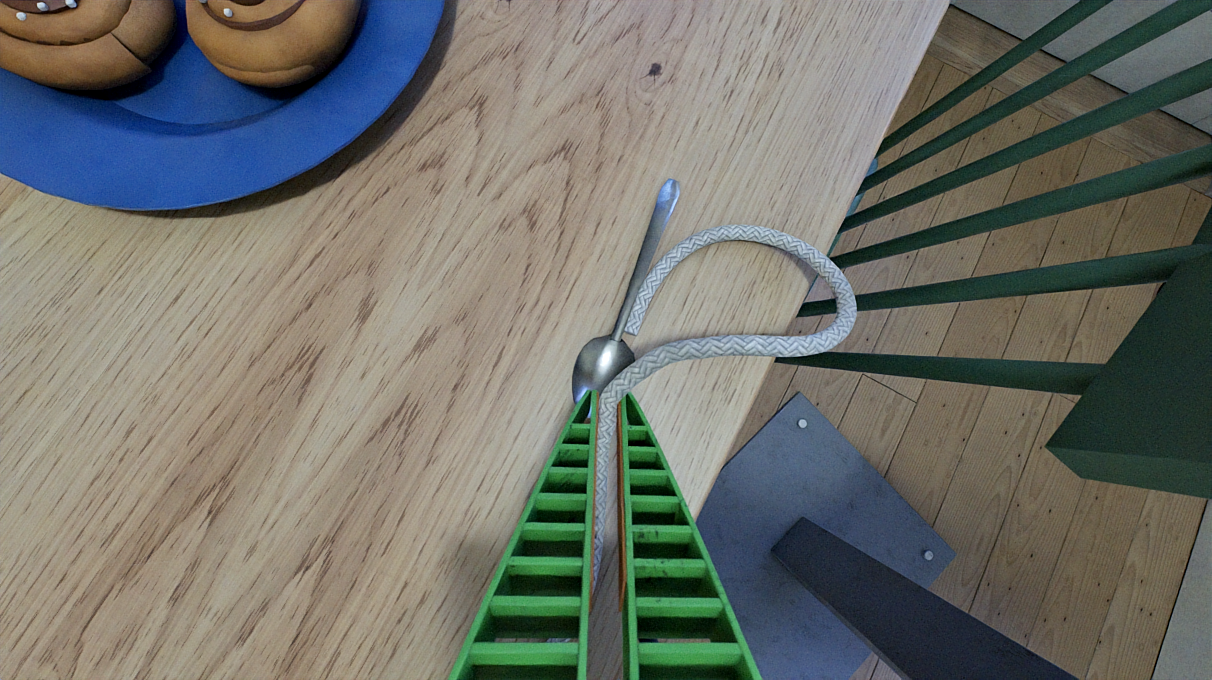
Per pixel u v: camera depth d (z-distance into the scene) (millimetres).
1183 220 1082
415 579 216
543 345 234
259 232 237
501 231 242
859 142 258
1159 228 1076
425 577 216
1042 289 243
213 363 226
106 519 214
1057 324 1031
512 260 240
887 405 988
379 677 209
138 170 220
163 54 244
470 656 110
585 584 125
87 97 234
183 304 230
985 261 1046
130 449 219
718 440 231
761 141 256
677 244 239
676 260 236
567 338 235
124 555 212
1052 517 968
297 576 214
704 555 135
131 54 222
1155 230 1074
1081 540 964
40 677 204
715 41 264
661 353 177
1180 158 217
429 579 216
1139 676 929
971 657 465
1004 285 260
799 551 842
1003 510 966
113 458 218
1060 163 1089
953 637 496
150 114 239
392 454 224
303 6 214
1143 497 983
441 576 217
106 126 226
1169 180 223
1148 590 955
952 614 518
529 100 254
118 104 239
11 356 223
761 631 900
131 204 214
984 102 1105
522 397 230
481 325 235
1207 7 257
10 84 225
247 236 236
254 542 215
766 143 256
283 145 224
